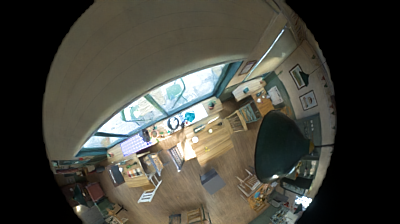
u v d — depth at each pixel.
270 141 0.159
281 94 1.604
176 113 1.611
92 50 0.086
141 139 1.503
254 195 1.037
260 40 0.359
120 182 1.201
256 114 2.211
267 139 0.169
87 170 1.219
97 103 0.292
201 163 1.293
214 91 1.529
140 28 0.150
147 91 0.499
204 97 1.626
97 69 0.164
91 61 0.114
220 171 1.906
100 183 1.571
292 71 0.842
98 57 0.130
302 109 0.863
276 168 0.121
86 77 0.139
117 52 0.179
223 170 1.909
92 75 0.161
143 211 1.487
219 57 0.490
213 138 1.382
